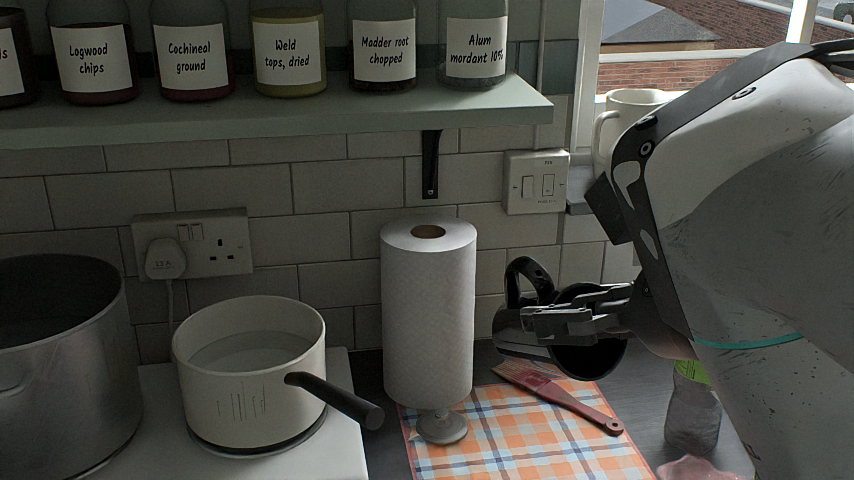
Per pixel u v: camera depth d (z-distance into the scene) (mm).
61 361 755
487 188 1106
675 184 312
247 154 1024
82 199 1009
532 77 1050
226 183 1035
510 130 1076
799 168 262
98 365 792
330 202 1072
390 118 830
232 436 838
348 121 823
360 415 708
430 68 1012
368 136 1043
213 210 1041
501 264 1162
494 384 1100
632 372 1131
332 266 1113
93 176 999
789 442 341
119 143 790
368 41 857
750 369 335
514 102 865
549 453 971
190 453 857
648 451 977
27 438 765
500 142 1081
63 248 1032
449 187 1095
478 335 1208
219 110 829
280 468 836
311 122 816
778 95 291
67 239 1028
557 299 646
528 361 690
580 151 1276
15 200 995
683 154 306
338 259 1111
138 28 943
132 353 860
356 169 1059
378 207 1088
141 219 1013
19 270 901
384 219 1098
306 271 1109
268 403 826
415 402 1043
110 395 816
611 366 663
